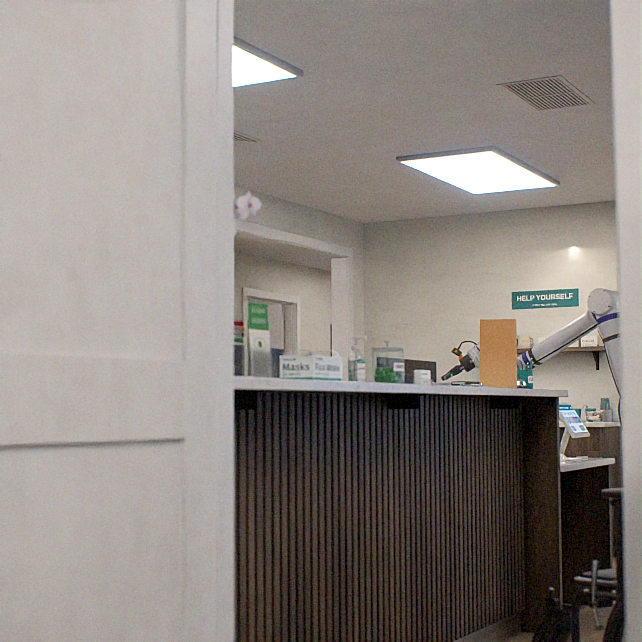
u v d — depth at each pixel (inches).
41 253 82.54
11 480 79.06
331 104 224.37
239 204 110.95
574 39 185.55
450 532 178.74
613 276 328.24
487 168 279.47
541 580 206.47
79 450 85.22
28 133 81.85
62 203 84.67
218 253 103.83
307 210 336.16
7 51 80.32
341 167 282.54
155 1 95.49
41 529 81.41
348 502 149.98
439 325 352.37
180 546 95.54
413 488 167.46
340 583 147.37
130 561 89.82
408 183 302.92
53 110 84.20
